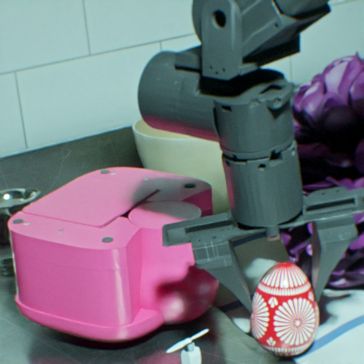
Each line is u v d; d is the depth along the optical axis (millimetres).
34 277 935
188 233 826
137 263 919
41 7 1217
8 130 1241
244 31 707
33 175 1245
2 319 1029
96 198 984
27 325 1010
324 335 918
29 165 1238
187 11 1315
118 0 1264
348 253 958
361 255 946
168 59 787
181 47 1326
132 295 912
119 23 1273
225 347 920
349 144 971
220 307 996
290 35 738
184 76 767
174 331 961
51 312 940
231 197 796
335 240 796
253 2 694
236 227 814
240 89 751
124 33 1280
